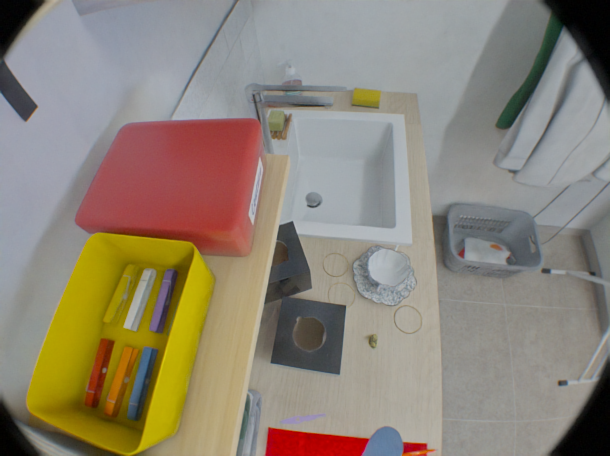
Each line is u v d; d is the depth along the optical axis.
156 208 0.308
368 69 1.015
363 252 0.773
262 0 0.854
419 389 0.607
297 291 0.718
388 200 0.921
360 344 0.665
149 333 0.314
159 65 0.488
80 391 0.284
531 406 1.259
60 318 0.263
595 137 0.750
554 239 1.666
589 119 0.696
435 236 1.751
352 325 0.687
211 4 0.638
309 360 0.535
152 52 0.463
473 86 0.994
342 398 0.614
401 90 1.067
